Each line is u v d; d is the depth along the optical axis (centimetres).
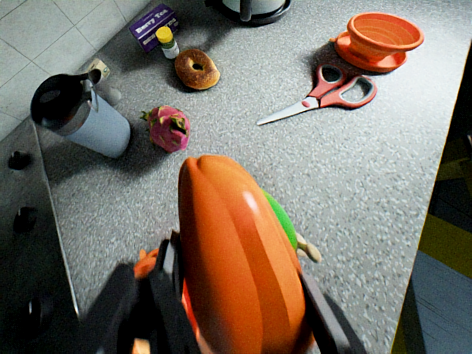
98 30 61.0
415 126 27.9
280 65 40.2
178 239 12.6
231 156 33.2
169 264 10.8
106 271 29.4
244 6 40.2
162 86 46.8
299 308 9.2
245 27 49.5
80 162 41.8
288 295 9.4
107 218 33.7
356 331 20.0
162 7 56.3
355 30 33.1
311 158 29.6
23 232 35.2
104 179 37.9
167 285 9.6
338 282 22.2
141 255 28.3
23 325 26.7
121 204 34.3
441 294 47.0
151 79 49.3
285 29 45.2
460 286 46.8
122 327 9.1
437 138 26.5
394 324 19.6
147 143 39.5
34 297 30.0
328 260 23.3
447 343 43.3
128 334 9.0
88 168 40.4
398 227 23.1
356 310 20.7
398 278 21.1
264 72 40.5
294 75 38.0
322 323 8.4
